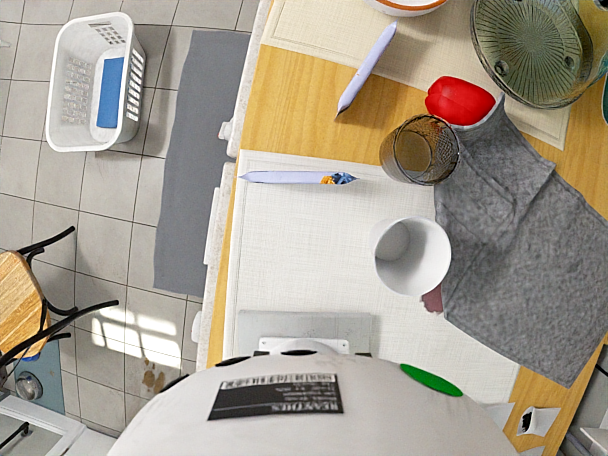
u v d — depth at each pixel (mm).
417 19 455
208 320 560
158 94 1465
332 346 495
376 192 489
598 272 500
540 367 523
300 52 463
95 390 1668
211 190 1516
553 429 548
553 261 496
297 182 436
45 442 1482
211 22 1420
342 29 459
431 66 464
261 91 472
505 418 538
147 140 1493
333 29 459
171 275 1568
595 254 496
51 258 1569
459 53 461
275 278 506
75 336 1625
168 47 1435
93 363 1644
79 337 1625
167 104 1472
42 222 1545
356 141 481
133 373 1647
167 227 1536
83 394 1674
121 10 1404
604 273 501
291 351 61
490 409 530
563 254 496
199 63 1440
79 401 1683
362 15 455
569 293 505
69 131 1345
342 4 453
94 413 1691
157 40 1430
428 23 455
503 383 530
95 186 1520
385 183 487
